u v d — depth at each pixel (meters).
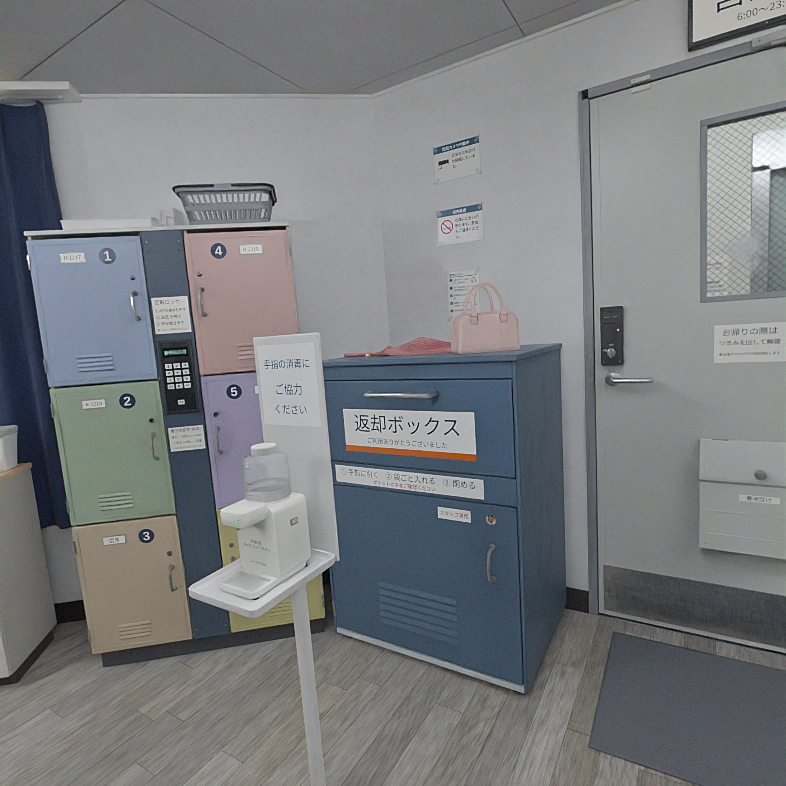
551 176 1.957
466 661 1.755
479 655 1.723
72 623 2.337
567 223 1.951
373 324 2.440
